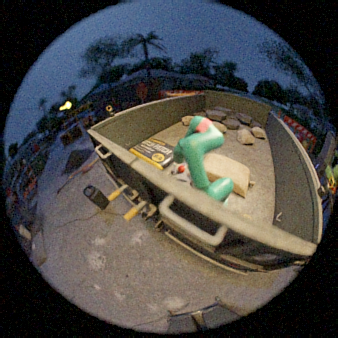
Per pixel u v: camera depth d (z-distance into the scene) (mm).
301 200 200
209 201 210
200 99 1955
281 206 387
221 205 198
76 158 2096
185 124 1529
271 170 741
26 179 1373
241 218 168
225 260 344
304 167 237
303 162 254
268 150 986
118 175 766
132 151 1016
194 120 393
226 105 1885
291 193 323
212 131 352
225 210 190
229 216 177
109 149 412
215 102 2010
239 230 151
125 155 361
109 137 909
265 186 630
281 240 92
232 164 724
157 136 1344
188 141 328
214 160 779
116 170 720
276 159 734
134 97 6575
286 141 546
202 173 322
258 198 572
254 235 131
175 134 1349
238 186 606
